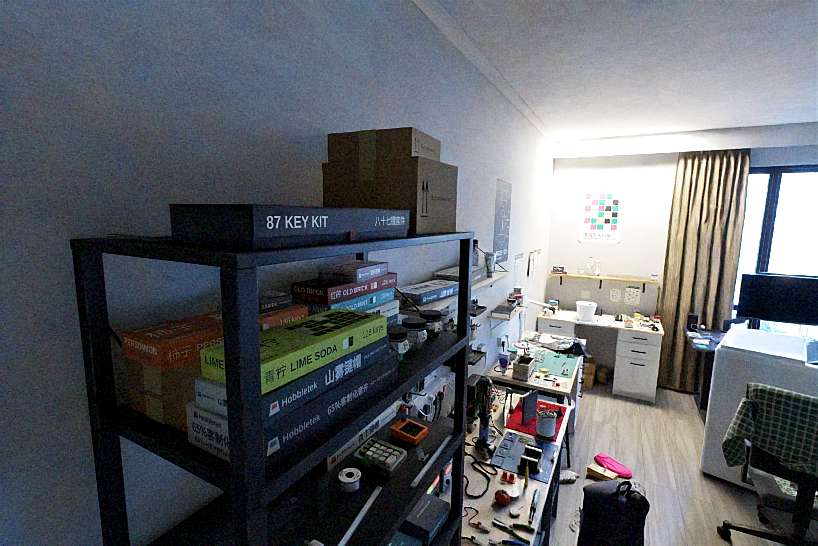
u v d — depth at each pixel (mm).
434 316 1075
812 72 2281
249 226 473
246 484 475
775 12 1628
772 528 2376
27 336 598
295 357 575
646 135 4010
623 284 4435
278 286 1031
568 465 2923
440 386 1936
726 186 3843
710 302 3993
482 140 2342
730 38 1869
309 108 1076
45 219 605
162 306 772
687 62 2163
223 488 526
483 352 2375
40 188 597
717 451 2775
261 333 658
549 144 4263
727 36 1849
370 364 751
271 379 539
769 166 3786
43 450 626
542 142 3920
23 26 566
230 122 869
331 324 717
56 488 645
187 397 618
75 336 651
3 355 576
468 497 1529
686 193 3991
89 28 633
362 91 1278
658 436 3359
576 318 4321
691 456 3083
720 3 1567
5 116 557
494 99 2477
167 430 626
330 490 926
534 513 1452
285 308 848
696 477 2834
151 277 749
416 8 1536
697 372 4138
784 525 2234
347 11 1181
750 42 1907
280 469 536
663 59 2128
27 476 611
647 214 4245
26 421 605
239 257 436
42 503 631
